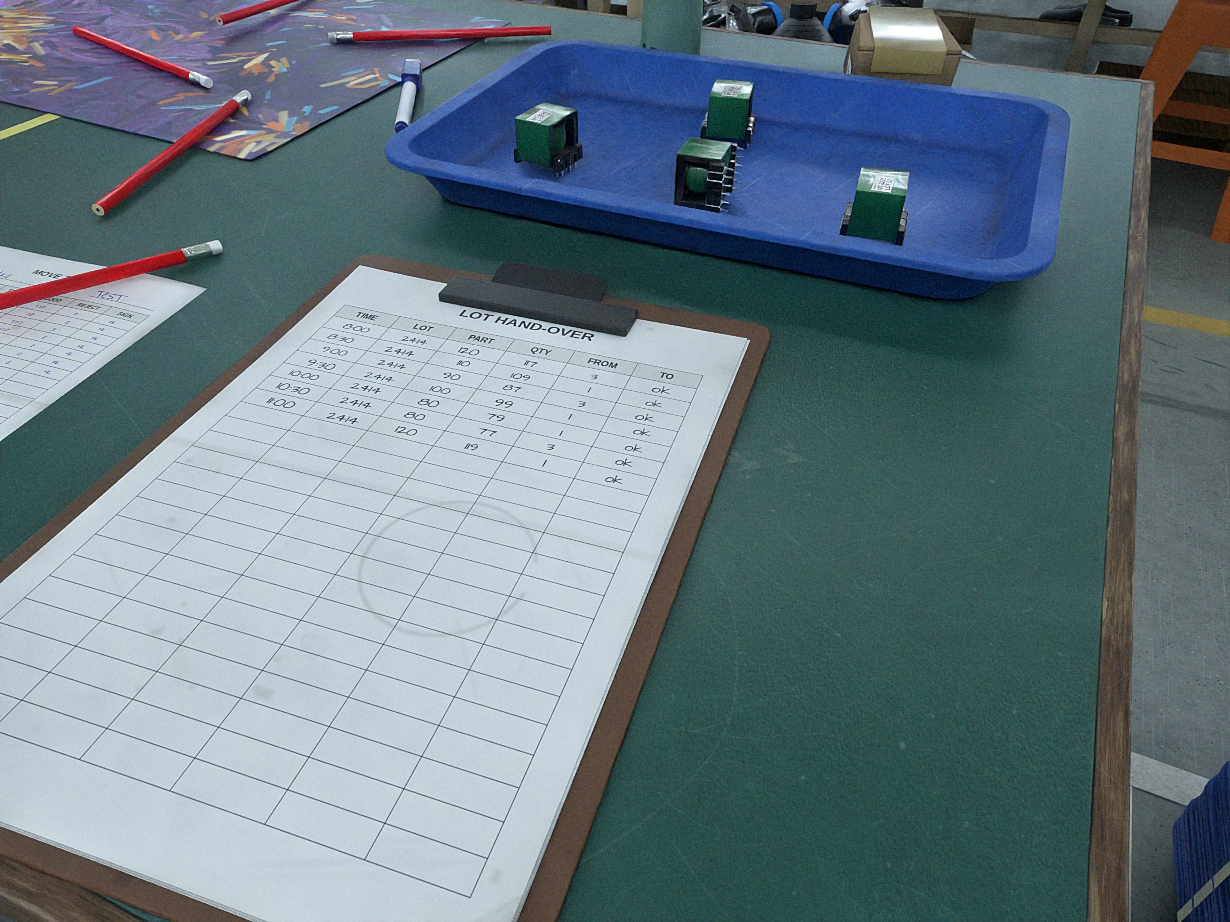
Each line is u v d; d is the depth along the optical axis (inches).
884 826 9.77
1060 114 22.06
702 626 11.79
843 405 15.40
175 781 9.98
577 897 9.19
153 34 30.48
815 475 14.04
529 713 10.60
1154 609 49.67
